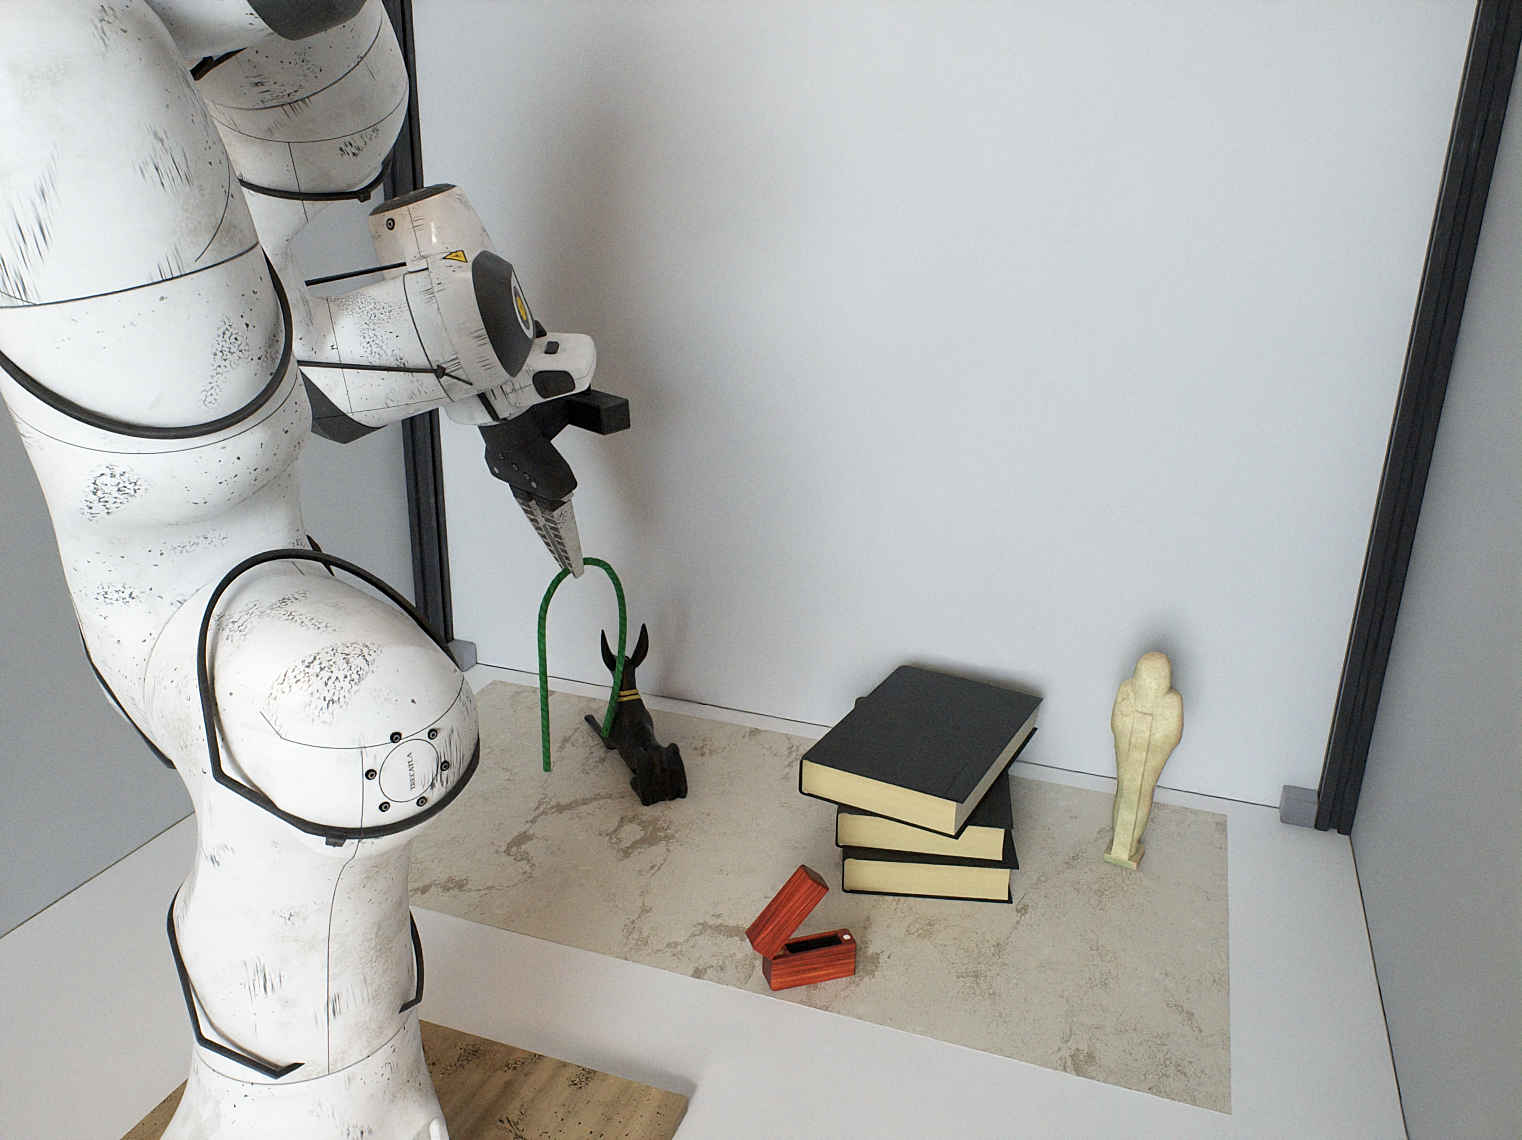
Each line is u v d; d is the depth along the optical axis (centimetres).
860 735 104.9
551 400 104.8
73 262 43.1
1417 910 83.2
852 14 106.4
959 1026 86.1
